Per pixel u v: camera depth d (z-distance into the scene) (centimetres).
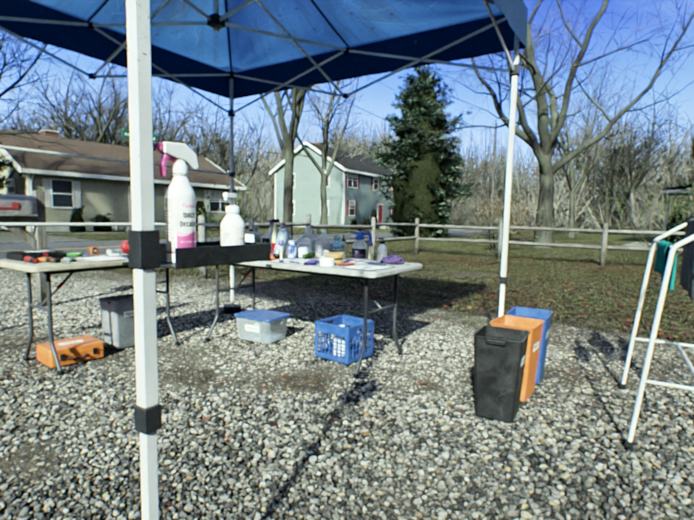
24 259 302.6
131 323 367.6
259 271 895.8
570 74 1738.6
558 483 191.7
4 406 254.3
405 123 2360.9
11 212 483.8
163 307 531.5
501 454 214.7
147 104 93.4
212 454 208.7
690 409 272.0
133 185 94.6
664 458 215.0
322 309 538.6
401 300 610.5
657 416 261.7
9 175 2237.6
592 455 215.2
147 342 97.5
